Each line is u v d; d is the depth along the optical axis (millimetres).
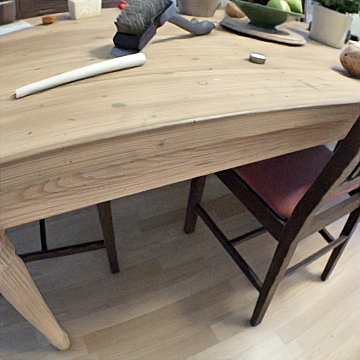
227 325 890
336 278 1060
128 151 324
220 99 398
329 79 584
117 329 839
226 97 406
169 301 940
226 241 933
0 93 366
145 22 478
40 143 277
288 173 763
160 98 379
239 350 824
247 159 533
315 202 546
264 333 874
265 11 742
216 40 698
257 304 833
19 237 1045
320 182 523
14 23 827
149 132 322
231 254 915
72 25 758
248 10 779
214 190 1392
